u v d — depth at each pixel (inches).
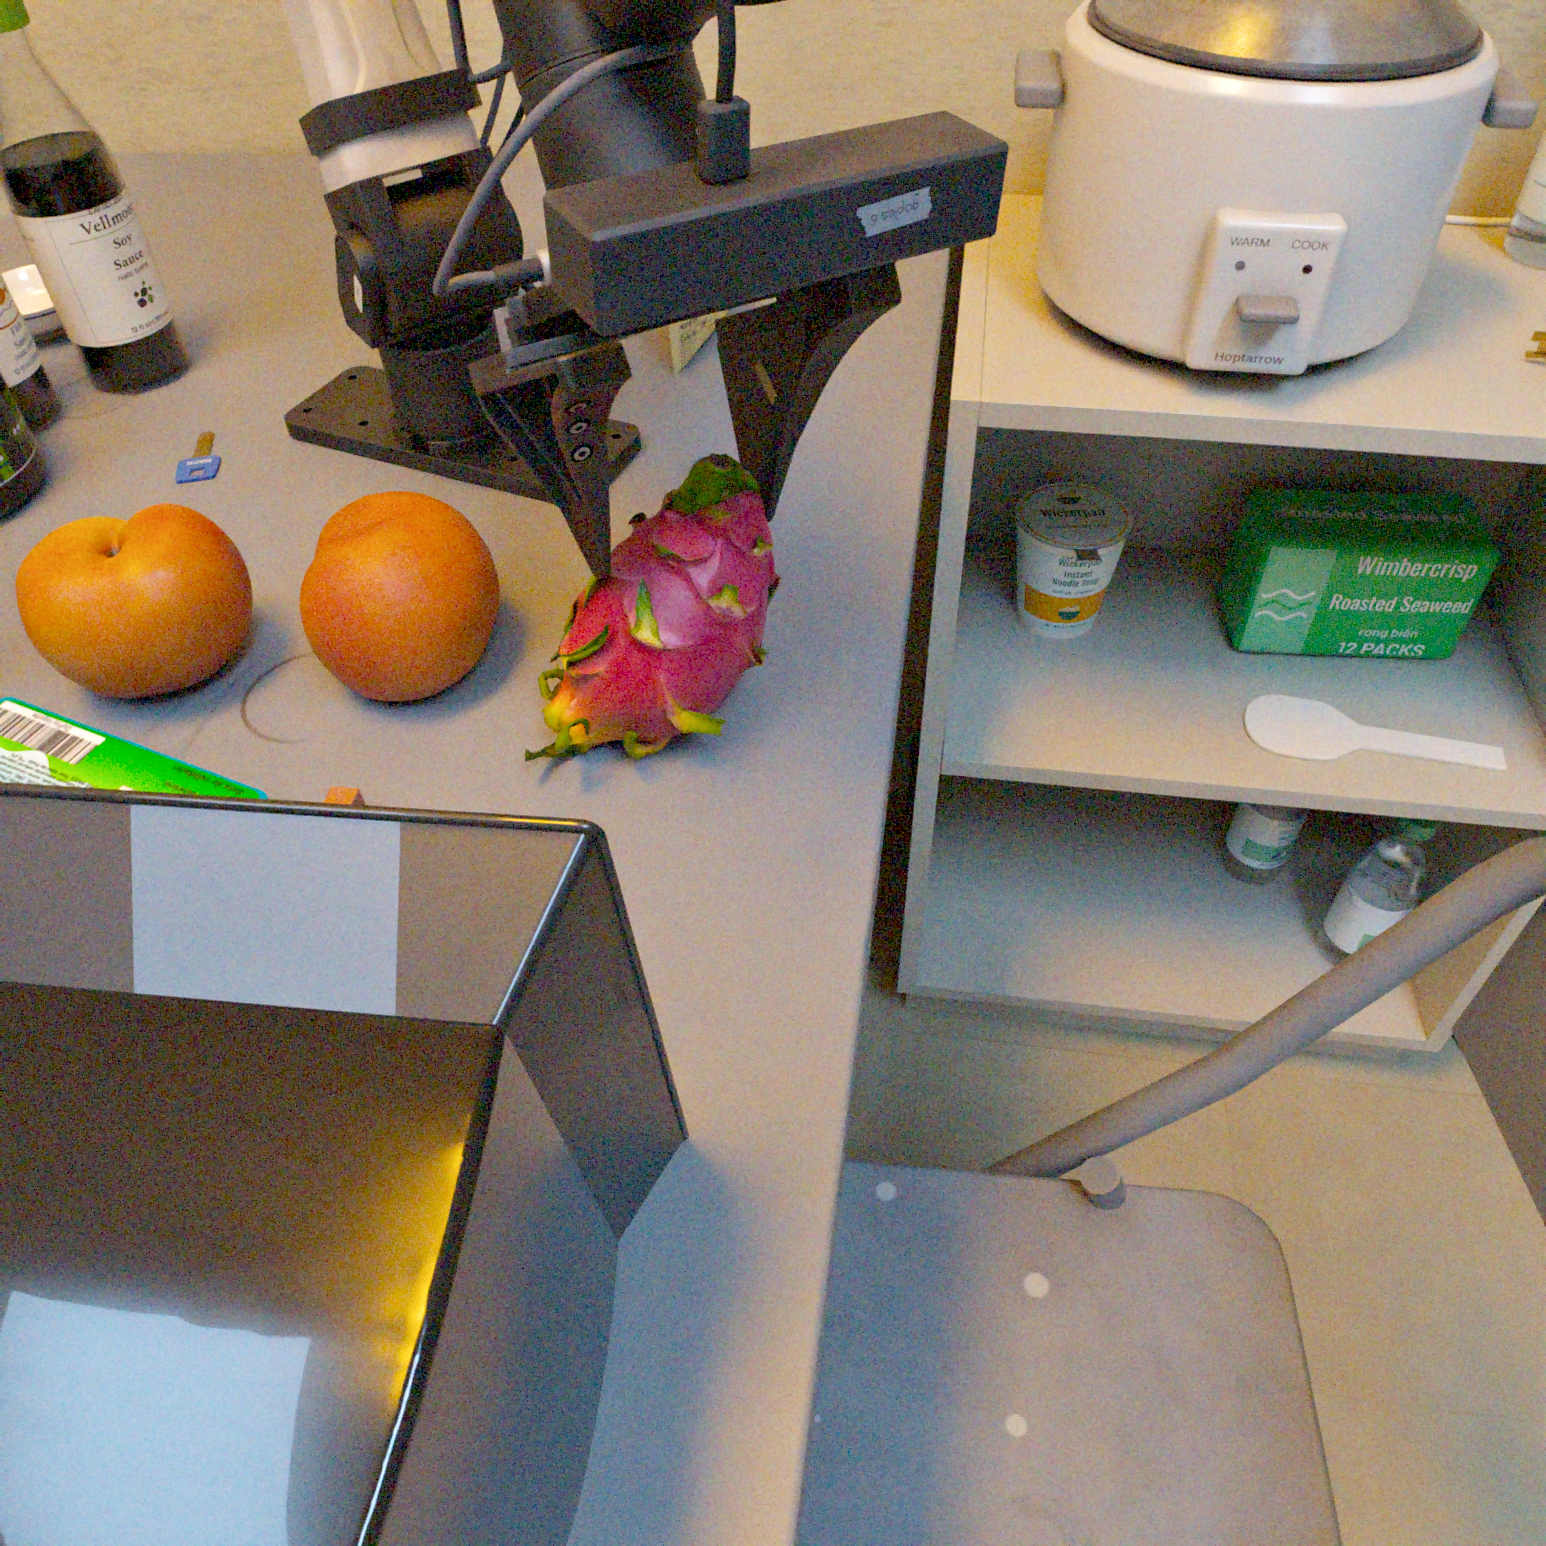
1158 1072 47.13
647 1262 13.66
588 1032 10.30
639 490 24.64
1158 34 24.81
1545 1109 18.17
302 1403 7.18
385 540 18.60
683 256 11.29
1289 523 37.61
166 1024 8.74
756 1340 13.03
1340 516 37.81
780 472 17.60
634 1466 12.19
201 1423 7.15
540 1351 9.92
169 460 26.06
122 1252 7.72
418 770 19.23
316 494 24.91
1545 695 37.59
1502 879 17.99
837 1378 23.09
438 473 25.20
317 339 29.84
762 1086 15.18
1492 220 34.60
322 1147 8.10
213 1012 8.79
